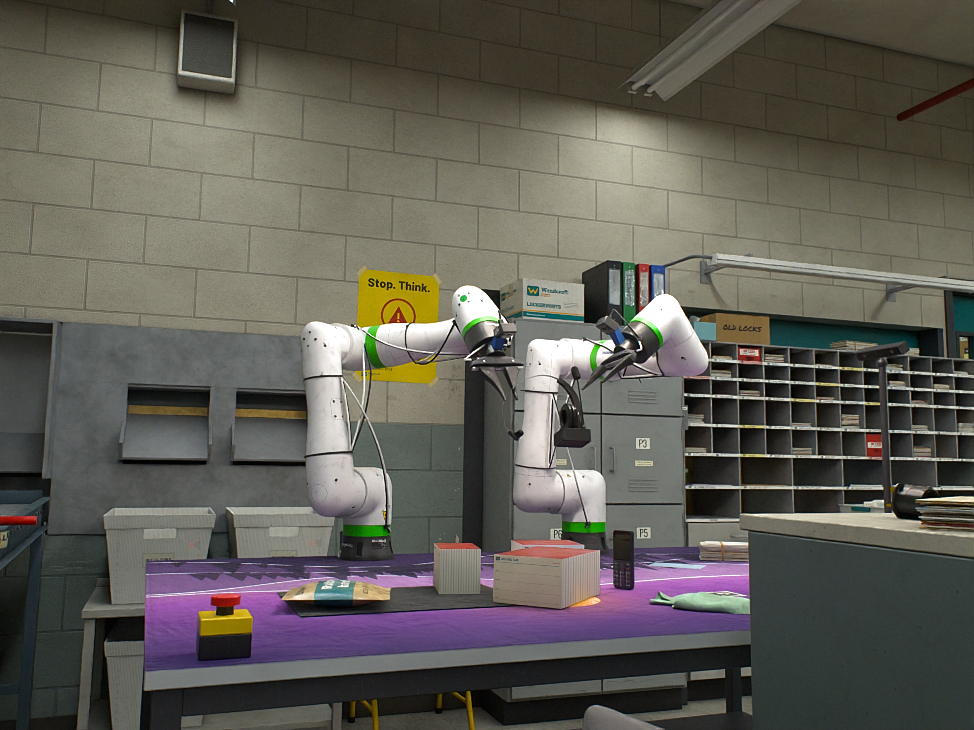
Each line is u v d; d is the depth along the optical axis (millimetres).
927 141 4921
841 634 1097
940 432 4427
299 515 3016
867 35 4745
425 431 3736
